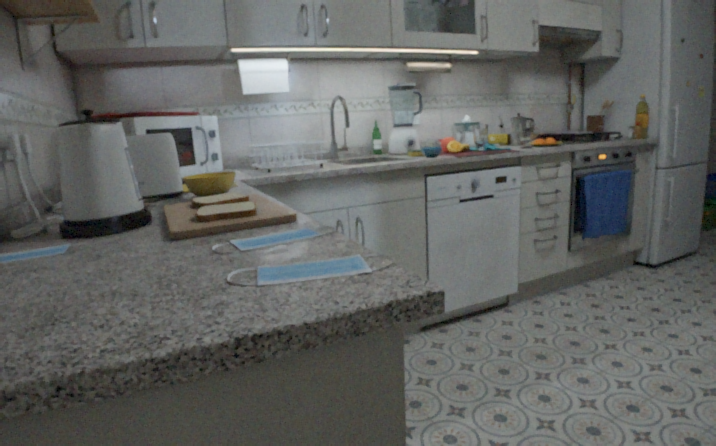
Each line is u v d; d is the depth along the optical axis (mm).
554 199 2341
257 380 389
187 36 1701
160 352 334
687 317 2070
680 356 1740
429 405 1608
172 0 1653
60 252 670
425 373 1825
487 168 2172
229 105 2129
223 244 659
